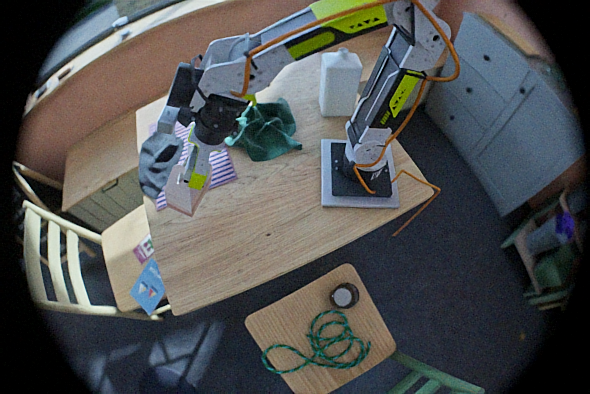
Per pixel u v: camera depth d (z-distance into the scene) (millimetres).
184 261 531
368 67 1269
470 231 1323
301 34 245
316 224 574
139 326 1070
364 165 505
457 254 1264
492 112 1129
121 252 814
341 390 968
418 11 218
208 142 384
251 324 729
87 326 1017
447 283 1194
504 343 987
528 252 1071
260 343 702
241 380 987
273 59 273
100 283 1155
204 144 385
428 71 1389
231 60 275
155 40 925
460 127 1435
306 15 262
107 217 1166
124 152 1022
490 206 1395
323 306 757
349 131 493
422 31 245
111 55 840
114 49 793
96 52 784
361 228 569
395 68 325
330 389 632
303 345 701
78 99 893
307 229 568
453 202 1408
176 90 282
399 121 1680
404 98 359
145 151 647
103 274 1182
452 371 962
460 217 1364
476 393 286
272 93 757
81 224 1317
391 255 1275
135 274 780
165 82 1165
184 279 513
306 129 691
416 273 1228
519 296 1111
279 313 747
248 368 1019
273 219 578
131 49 886
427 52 282
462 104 1330
